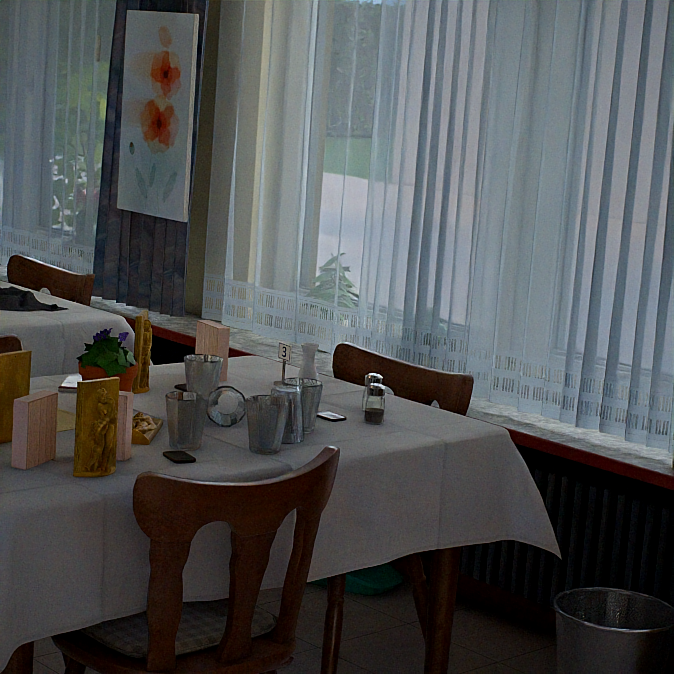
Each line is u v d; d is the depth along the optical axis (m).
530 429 4.258
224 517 2.816
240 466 3.118
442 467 3.444
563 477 4.208
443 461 3.444
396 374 3.988
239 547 2.860
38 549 2.767
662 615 3.812
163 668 2.877
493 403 4.537
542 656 4.328
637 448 4.133
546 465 4.342
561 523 4.221
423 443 3.403
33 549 2.759
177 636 2.973
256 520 2.856
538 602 4.298
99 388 2.964
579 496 4.173
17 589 2.733
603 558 4.133
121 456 3.092
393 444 3.371
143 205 5.361
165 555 2.806
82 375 3.433
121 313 5.519
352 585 4.712
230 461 3.149
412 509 3.393
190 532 2.799
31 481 2.917
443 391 3.857
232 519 2.825
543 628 4.532
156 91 5.268
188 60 5.136
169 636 2.859
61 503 2.805
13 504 2.774
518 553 4.338
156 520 2.776
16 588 2.730
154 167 5.303
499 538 3.581
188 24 5.124
